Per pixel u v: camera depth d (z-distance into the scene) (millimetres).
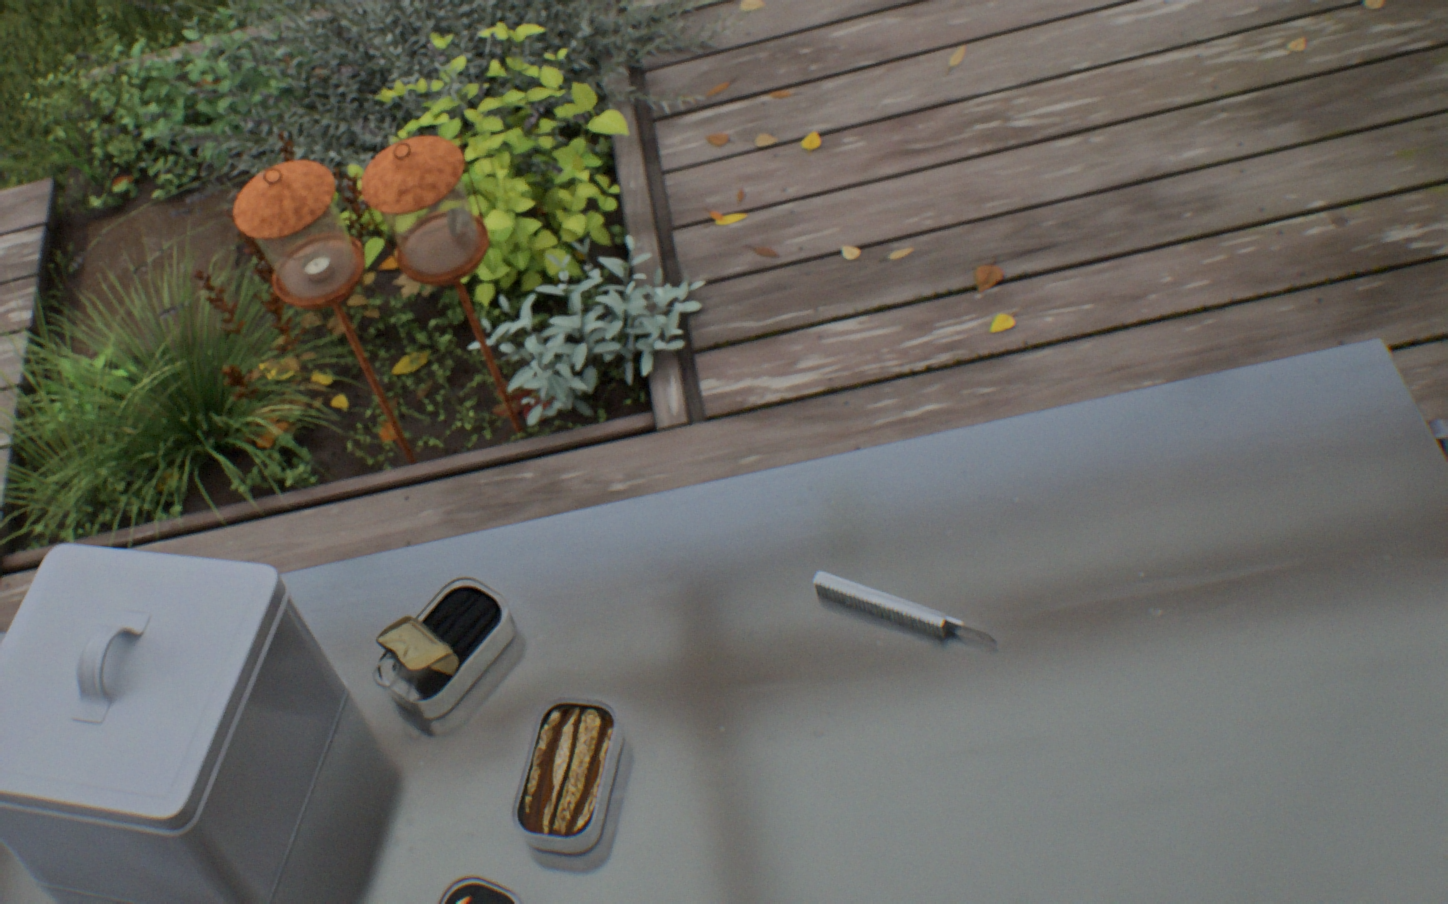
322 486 2716
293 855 1327
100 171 3393
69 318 3206
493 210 2624
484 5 2947
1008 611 1295
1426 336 2322
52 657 1315
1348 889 1109
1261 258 2474
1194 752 1191
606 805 1279
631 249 2723
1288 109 2632
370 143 3037
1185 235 2535
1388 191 2488
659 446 2551
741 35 3074
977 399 2452
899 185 2748
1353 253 2437
